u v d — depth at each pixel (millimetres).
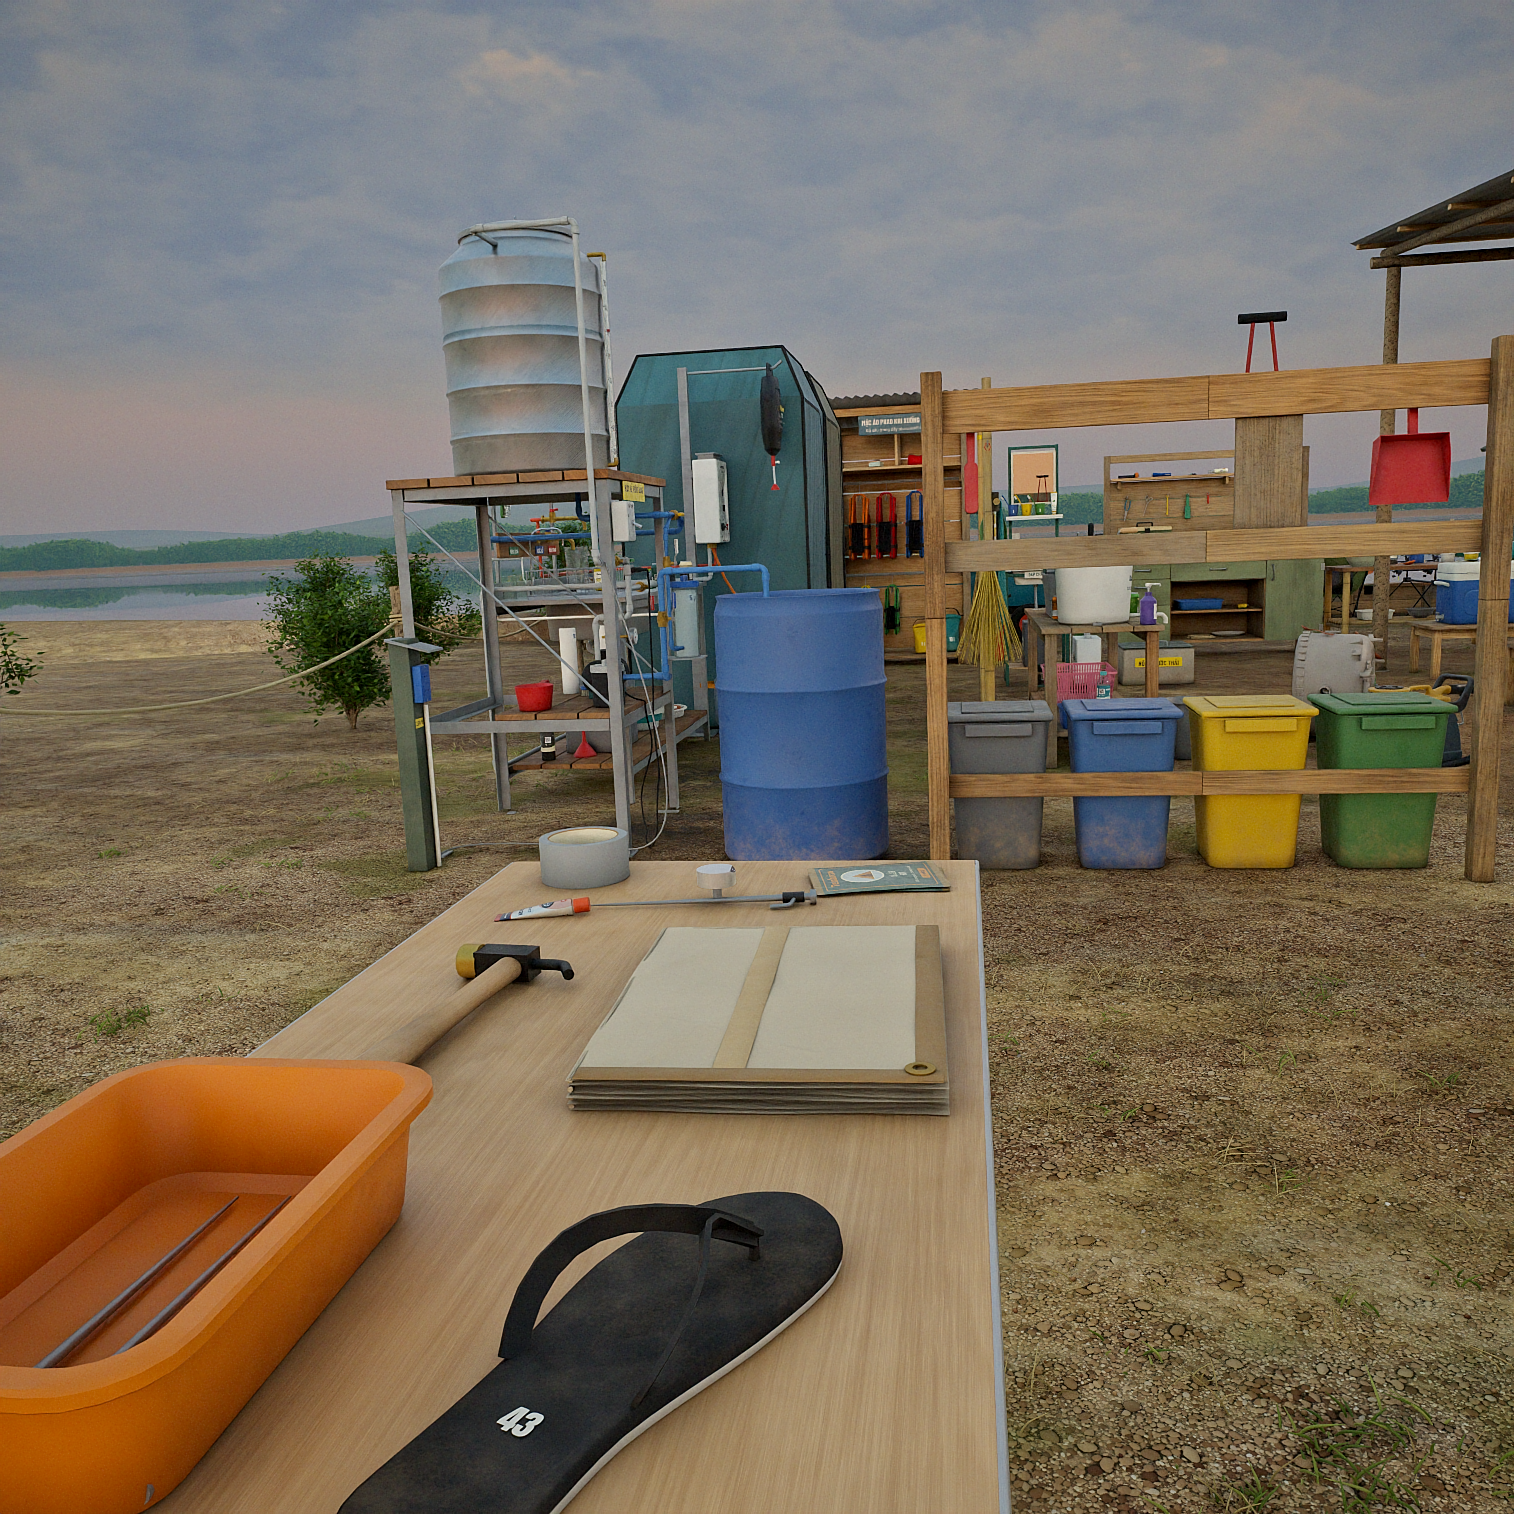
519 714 4620
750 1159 805
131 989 3412
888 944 1146
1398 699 4031
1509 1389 1627
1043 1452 1552
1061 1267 1939
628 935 1282
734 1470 536
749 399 7399
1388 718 3916
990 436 5686
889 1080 855
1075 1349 1744
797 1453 544
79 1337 629
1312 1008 2912
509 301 4493
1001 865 4238
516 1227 736
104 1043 3030
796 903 1370
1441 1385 1640
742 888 1439
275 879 4534
